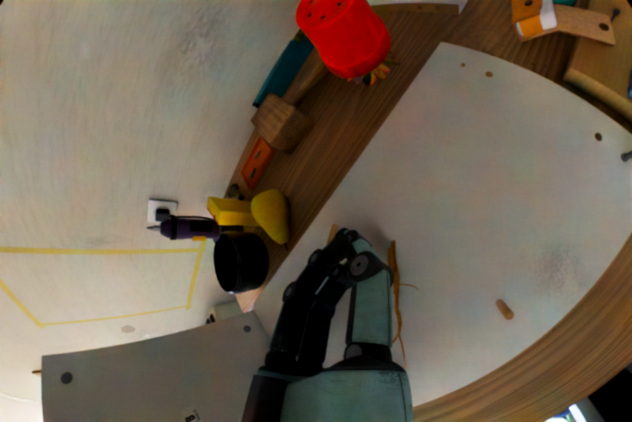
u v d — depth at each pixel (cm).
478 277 12.0
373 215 19.3
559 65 6.3
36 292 18.3
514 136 10.2
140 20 13.5
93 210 26.8
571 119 6.2
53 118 12.0
